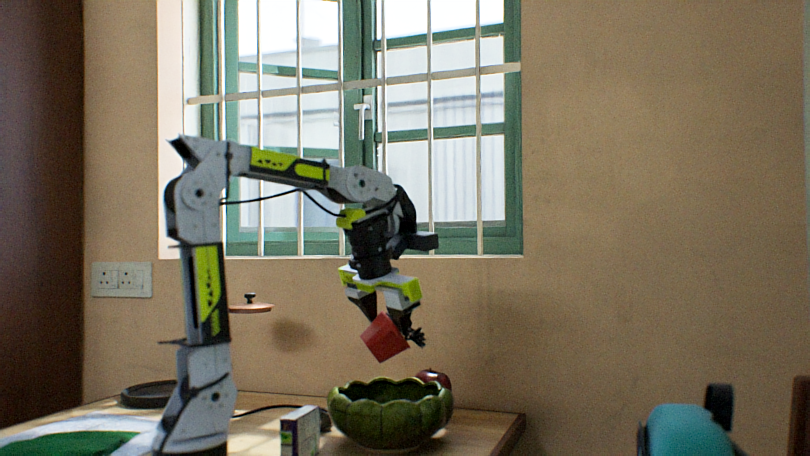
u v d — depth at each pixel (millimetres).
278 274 1469
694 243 1166
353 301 1082
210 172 835
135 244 1615
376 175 985
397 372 1360
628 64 1213
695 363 1161
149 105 1610
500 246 1451
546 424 1249
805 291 1105
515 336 1274
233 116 1757
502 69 1405
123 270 1616
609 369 1211
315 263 1436
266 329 1476
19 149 1506
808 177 1089
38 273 1544
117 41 1650
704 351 1156
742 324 1136
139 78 1623
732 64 1152
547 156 1261
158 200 1595
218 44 1777
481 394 1295
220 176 842
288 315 1457
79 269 1653
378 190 987
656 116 1194
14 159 1494
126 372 1614
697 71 1172
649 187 1194
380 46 1591
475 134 1506
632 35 1212
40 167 1555
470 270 1310
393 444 989
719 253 1151
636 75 1208
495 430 1135
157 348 1582
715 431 771
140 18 1626
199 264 823
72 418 1245
